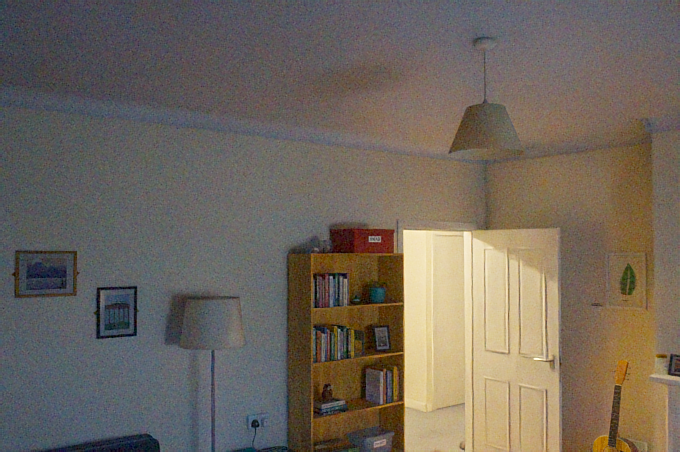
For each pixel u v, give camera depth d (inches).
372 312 181.10
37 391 126.87
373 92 130.81
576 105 142.22
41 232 128.39
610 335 177.87
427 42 99.20
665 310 152.61
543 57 106.74
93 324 134.20
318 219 171.42
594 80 121.08
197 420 148.06
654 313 168.03
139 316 140.41
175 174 146.69
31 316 126.69
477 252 207.80
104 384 135.18
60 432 129.29
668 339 151.84
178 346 145.81
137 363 139.77
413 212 193.41
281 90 128.98
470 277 211.49
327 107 144.49
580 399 184.75
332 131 172.53
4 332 123.53
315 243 170.56
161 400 142.86
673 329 150.95
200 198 150.38
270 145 162.81
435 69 114.11
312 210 170.29
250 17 88.30
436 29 93.31
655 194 155.23
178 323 146.00
